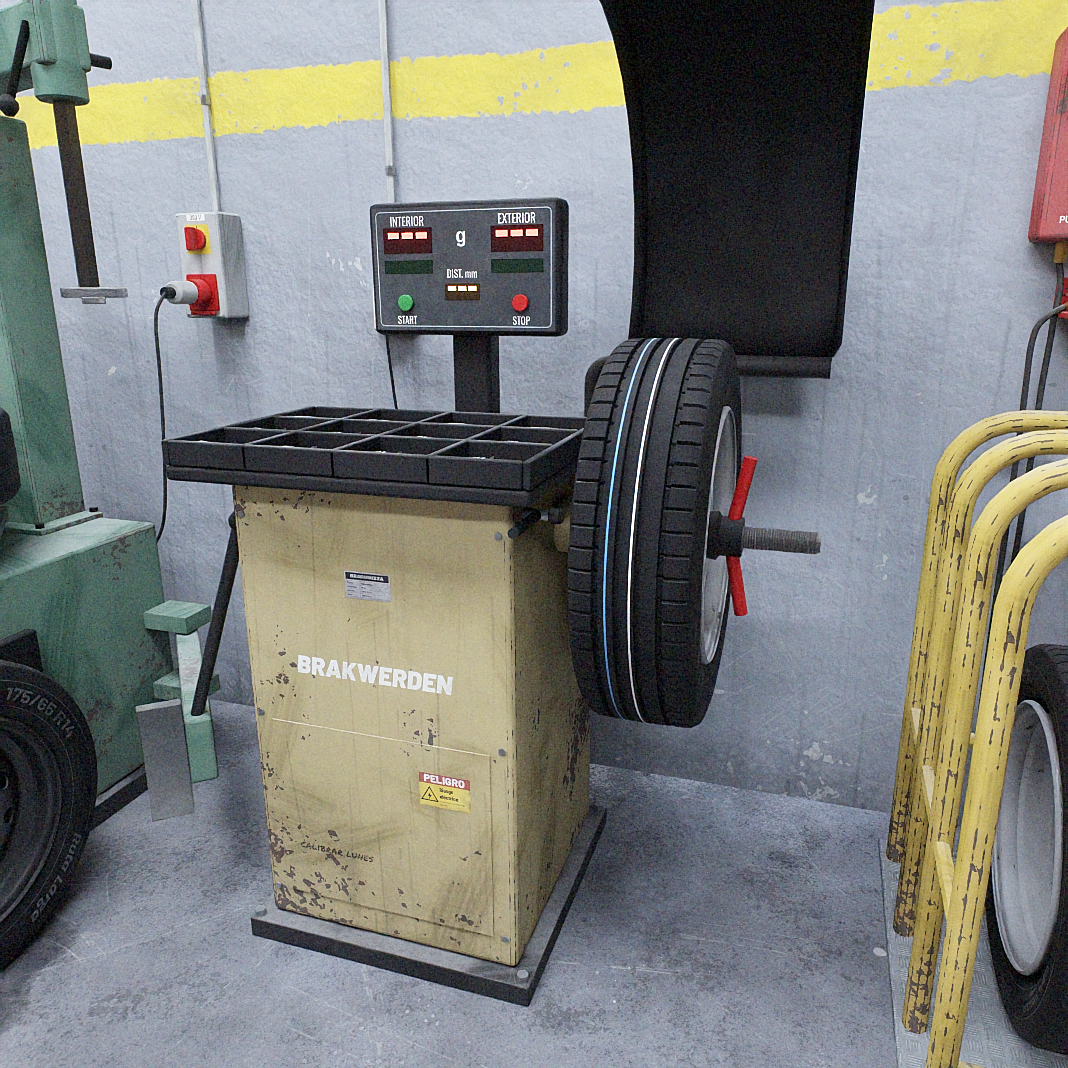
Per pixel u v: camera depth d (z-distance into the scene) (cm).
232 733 230.8
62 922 162.0
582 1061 132.4
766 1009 141.7
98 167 215.3
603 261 182.4
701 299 168.5
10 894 151.3
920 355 168.0
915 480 174.2
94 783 165.9
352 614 136.3
